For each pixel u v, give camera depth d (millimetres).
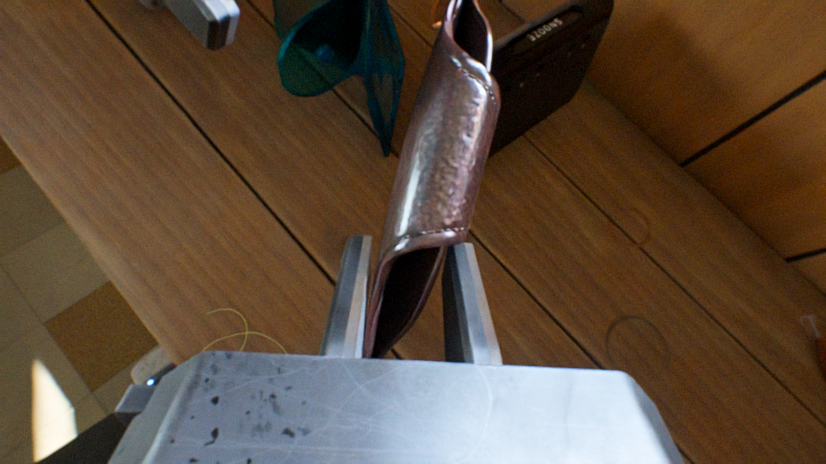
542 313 353
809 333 397
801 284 417
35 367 947
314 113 384
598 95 461
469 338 100
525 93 352
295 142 369
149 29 384
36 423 910
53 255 1040
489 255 364
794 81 331
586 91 460
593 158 427
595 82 465
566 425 73
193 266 313
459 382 77
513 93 336
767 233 426
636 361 353
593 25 355
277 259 327
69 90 347
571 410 75
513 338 340
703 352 368
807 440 355
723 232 423
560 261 374
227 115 366
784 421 358
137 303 297
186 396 69
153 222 320
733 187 422
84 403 939
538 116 412
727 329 382
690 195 433
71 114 339
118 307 1024
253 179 349
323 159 368
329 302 323
